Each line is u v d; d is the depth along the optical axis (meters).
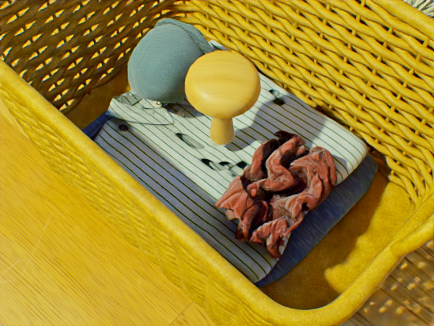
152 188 0.616
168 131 0.655
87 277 0.635
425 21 0.534
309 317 0.413
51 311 0.619
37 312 0.618
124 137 0.649
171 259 0.540
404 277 0.635
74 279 0.634
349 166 0.621
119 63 0.739
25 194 0.680
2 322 0.614
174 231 0.443
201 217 0.599
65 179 0.666
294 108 0.655
